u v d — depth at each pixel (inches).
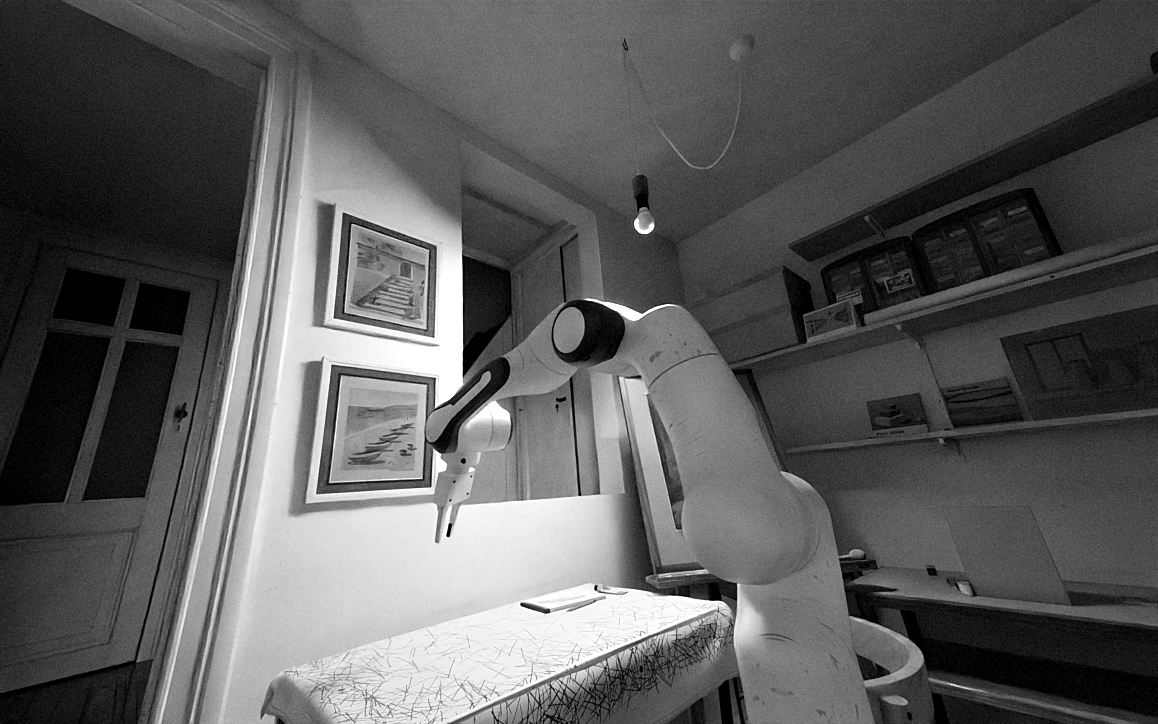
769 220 96.27
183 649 36.65
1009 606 48.11
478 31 60.98
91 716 61.96
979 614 49.78
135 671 80.20
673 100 73.30
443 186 67.31
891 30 66.58
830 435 81.28
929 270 69.02
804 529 16.58
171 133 76.64
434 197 65.59
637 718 34.84
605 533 70.18
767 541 15.29
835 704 15.89
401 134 64.80
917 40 68.53
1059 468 61.78
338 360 49.07
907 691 26.78
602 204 95.76
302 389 47.08
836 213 86.50
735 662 43.90
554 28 61.28
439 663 35.42
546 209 90.73
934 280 68.39
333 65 60.59
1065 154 65.55
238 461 41.50
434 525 52.35
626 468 77.73
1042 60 69.68
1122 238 53.59
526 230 107.00
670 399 21.25
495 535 57.24
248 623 39.82
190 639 36.98
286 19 58.03
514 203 97.27
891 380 75.93
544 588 60.07
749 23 63.16
